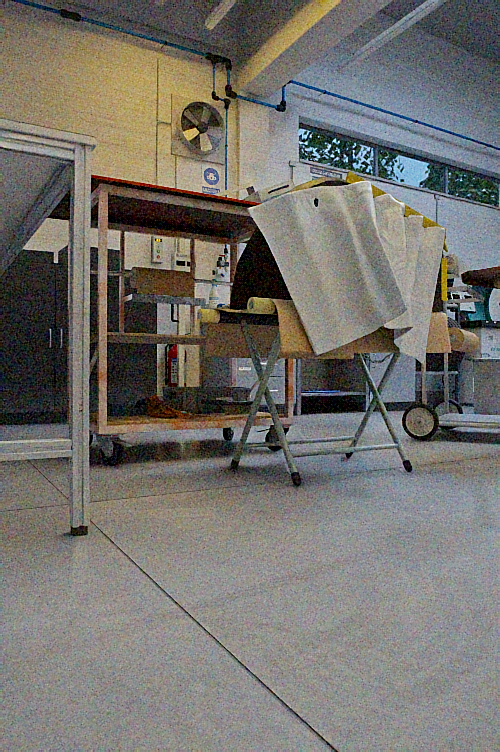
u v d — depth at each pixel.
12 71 4.223
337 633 0.786
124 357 4.078
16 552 1.126
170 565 1.063
